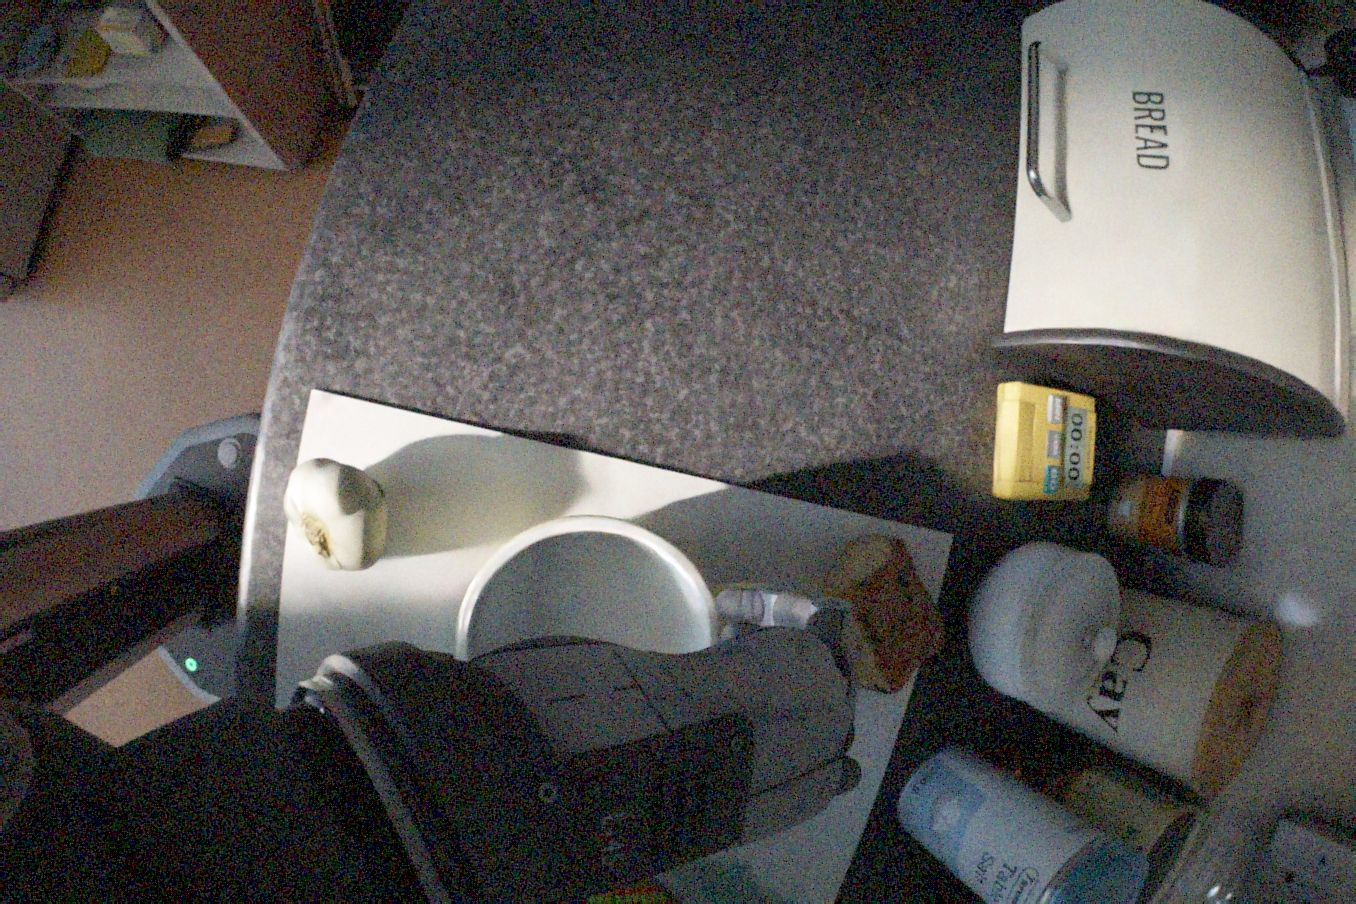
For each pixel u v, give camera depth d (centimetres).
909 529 31.6
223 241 90.4
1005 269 33.2
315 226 22.1
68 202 74.8
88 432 82.6
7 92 45.0
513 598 24.4
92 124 62.5
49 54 41.0
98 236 79.3
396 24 70.2
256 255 93.1
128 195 80.9
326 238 22.2
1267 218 21.7
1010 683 28.4
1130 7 24.9
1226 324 22.6
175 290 87.7
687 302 27.4
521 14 23.7
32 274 73.2
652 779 9.7
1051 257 29.5
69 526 40.9
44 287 75.0
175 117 71.0
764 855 30.6
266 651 22.5
